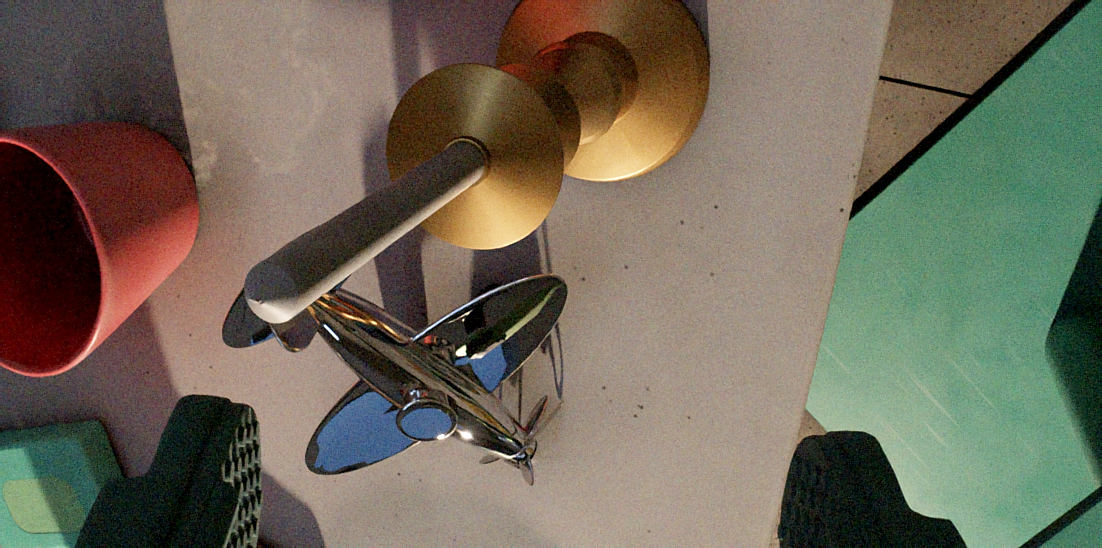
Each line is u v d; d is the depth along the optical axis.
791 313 0.448
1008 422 1.266
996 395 1.261
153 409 0.539
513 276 0.471
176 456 0.133
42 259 0.484
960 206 1.212
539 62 0.382
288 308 0.186
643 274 0.458
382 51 0.457
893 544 0.132
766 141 0.431
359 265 0.213
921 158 1.208
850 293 1.269
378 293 0.489
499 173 0.286
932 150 1.203
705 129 0.435
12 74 0.505
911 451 1.304
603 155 0.433
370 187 0.475
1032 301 1.221
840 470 0.148
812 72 0.420
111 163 0.429
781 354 0.454
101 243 0.402
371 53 0.459
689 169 0.441
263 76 0.473
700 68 0.423
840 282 1.268
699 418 0.470
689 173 0.442
